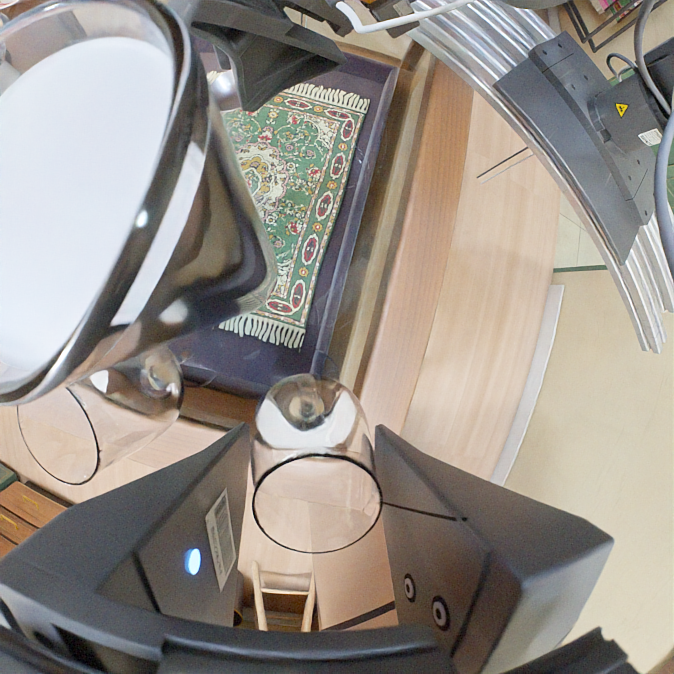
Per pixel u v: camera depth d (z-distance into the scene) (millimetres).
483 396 1236
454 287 1153
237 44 88
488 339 1204
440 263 205
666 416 555
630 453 651
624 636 363
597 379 874
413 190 196
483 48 158
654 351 234
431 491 55
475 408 1238
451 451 1251
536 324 1233
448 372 1196
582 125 171
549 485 957
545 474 999
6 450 946
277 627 1165
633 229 192
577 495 807
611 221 186
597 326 917
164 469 57
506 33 157
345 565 498
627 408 713
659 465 530
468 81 186
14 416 943
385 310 204
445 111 190
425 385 1188
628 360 749
